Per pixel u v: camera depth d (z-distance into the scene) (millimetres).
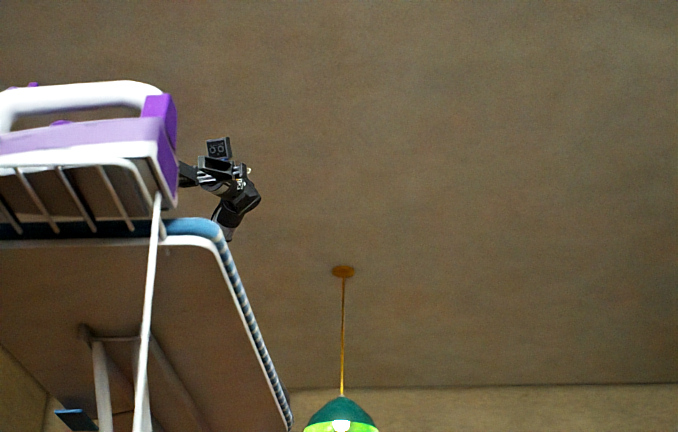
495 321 5044
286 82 3340
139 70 3291
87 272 1277
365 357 5485
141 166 1115
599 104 3432
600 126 3546
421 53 3202
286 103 3444
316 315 5000
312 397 5904
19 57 3238
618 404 5759
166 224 1211
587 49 3177
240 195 2034
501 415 5775
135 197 1153
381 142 3647
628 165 3767
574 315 4971
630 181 3867
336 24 3083
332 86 3357
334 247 4364
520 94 3387
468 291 4741
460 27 3090
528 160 3743
